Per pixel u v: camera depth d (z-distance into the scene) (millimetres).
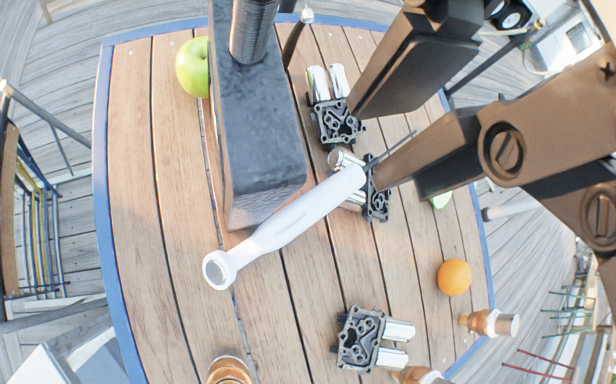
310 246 329
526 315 1530
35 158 790
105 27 1022
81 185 859
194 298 275
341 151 311
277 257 314
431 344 350
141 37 321
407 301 353
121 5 1074
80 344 398
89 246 824
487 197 1563
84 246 816
